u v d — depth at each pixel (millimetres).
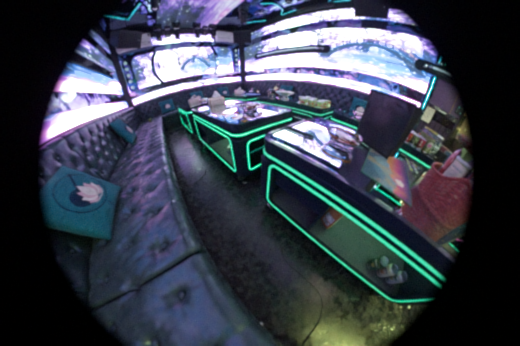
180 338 118
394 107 297
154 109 2549
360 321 253
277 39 2207
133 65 1574
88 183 299
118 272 206
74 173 242
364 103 1569
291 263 604
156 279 235
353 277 464
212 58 2863
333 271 525
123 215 403
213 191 1067
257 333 162
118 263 230
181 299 217
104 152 679
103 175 577
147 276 234
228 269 588
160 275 251
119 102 1477
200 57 2624
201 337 134
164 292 213
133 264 247
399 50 667
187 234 378
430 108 709
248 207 935
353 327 241
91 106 613
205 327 157
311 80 2346
